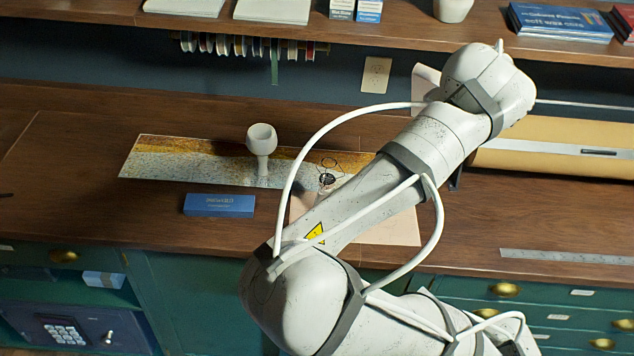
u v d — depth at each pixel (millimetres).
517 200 1250
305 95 1331
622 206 1258
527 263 1112
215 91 1339
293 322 371
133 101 1338
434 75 805
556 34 925
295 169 459
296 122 1362
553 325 1328
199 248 1091
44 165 1234
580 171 1187
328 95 1327
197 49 1238
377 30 915
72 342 1595
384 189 454
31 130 1323
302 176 1261
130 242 1089
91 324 1516
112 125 1357
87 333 1574
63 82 1338
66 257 1162
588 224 1207
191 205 1136
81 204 1152
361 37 906
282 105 1325
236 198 1159
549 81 1249
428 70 810
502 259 1115
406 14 968
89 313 1455
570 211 1234
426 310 488
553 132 1150
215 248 1089
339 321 389
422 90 851
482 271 1094
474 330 504
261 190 1220
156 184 1212
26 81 1331
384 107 523
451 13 930
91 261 1202
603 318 1273
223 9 936
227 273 1220
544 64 1211
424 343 475
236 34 917
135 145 1305
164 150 1298
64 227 1102
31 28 1218
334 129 1374
